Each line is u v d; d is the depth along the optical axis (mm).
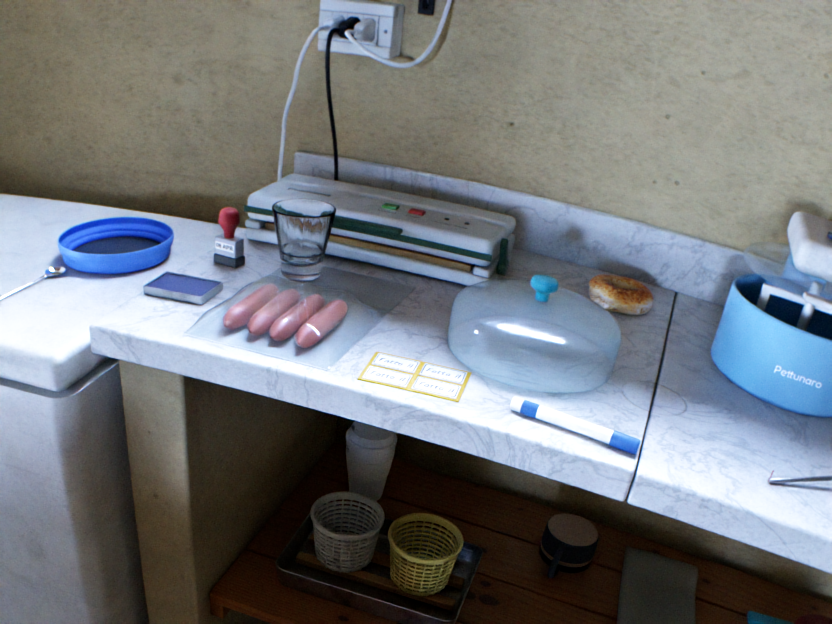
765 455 860
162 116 1352
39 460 1108
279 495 1479
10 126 1474
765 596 1406
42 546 1233
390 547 1303
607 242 1189
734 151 1039
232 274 1099
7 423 1086
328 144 1282
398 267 1128
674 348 1037
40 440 1081
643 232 1155
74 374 1014
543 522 1508
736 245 1125
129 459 1150
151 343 950
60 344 993
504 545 1452
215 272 1102
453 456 1595
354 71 1182
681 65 991
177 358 950
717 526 806
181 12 1208
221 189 1411
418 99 1176
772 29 906
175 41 1247
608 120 1086
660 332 1070
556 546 1385
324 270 1127
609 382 945
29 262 1192
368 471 1450
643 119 1064
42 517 1187
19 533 1236
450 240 1069
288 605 1310
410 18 1094
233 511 1312
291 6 1143
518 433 842
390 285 1101
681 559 1462
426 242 1083
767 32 911
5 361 1005
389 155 1257
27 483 1151
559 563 1400
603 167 1136
